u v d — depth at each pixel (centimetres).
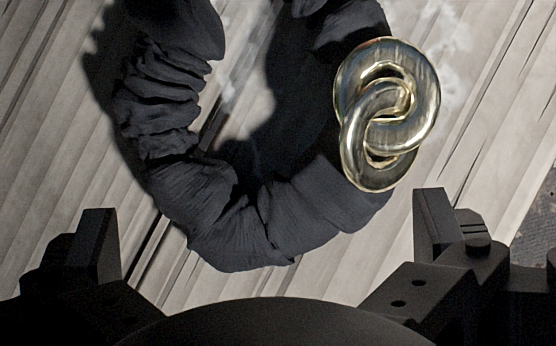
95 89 43.5
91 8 43.7
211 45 41.0
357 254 42.6
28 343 24.1
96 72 43.6
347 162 38.9
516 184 42.4
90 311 21.8
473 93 42.7
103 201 43.3
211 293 42.8
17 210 43.4
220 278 42.8
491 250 25.5
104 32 43.6
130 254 43.4
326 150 40.3
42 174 43.5
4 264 43.3
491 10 42.8
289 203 40.2
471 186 42.5
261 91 43.2
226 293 42.8
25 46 43.8
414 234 29.8
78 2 43.8
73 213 43.3
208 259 41.0
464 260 25.1
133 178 43.2
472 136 42.6
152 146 41.1
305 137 43.0
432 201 28.6
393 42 39.6
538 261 119.6
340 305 16.9
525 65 42.7
